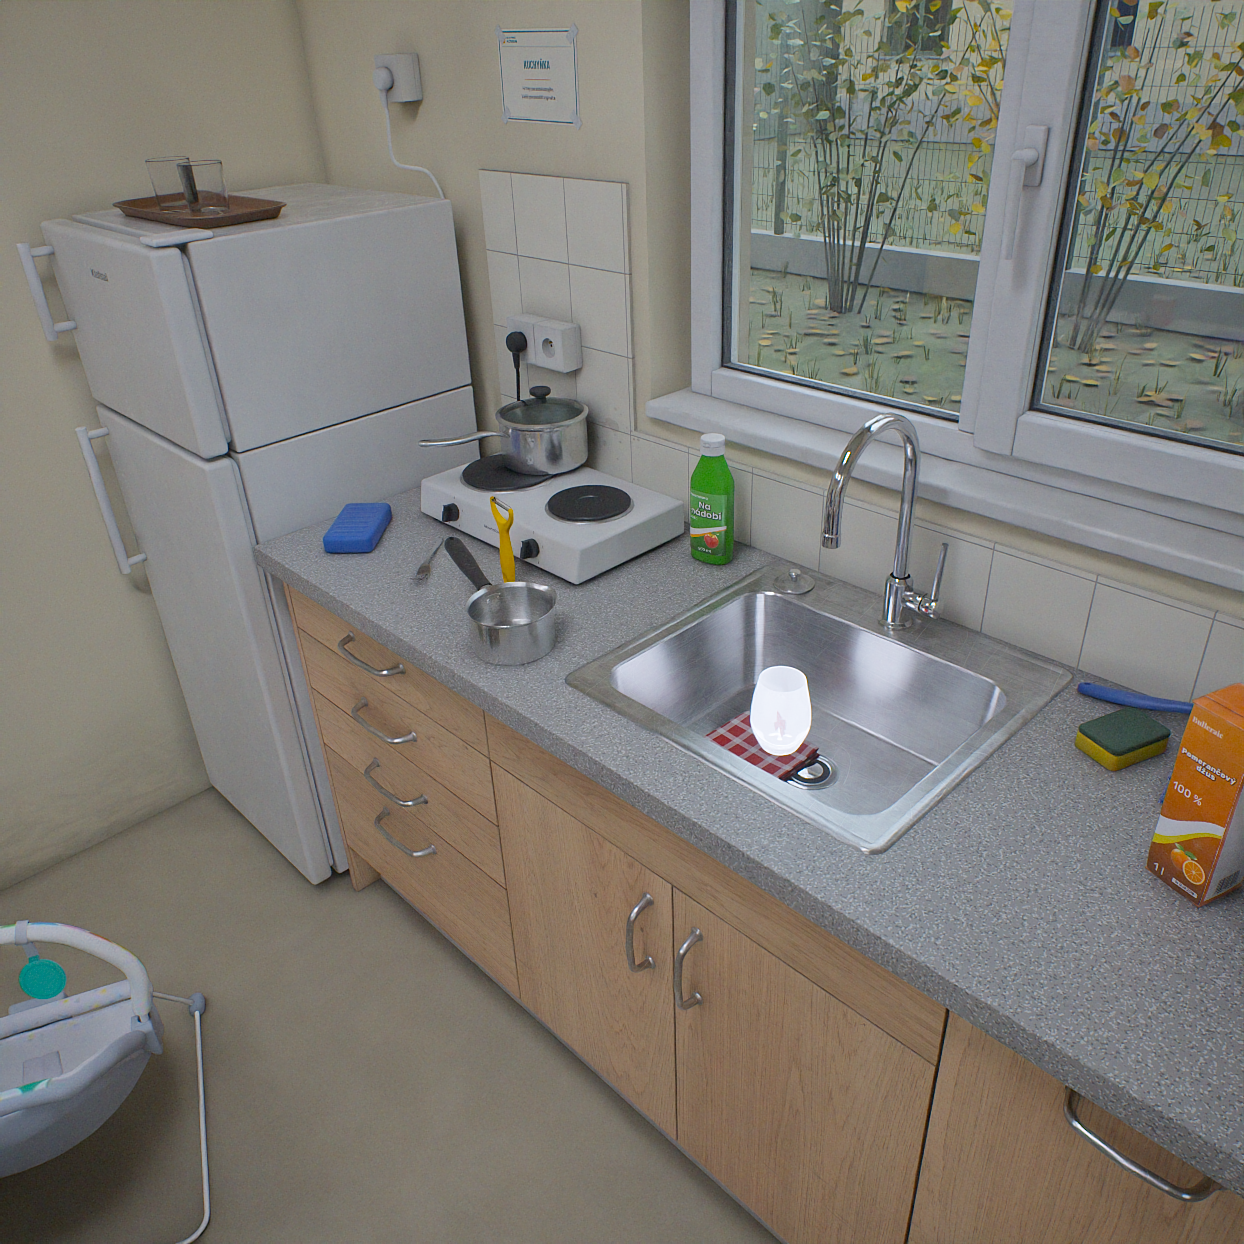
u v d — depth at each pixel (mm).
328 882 2414
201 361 1761
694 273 1801
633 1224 1698
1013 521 1429
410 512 2025
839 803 1481
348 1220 1722
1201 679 1332
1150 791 1223
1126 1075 901
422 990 2131
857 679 1609
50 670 2339
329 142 2338
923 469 1547
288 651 2082
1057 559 1424
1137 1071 904
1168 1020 948
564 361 1944
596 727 1379
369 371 1997
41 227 1988
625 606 1663
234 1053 2016
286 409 1901
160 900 2385
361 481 2068
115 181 2098
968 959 1017
